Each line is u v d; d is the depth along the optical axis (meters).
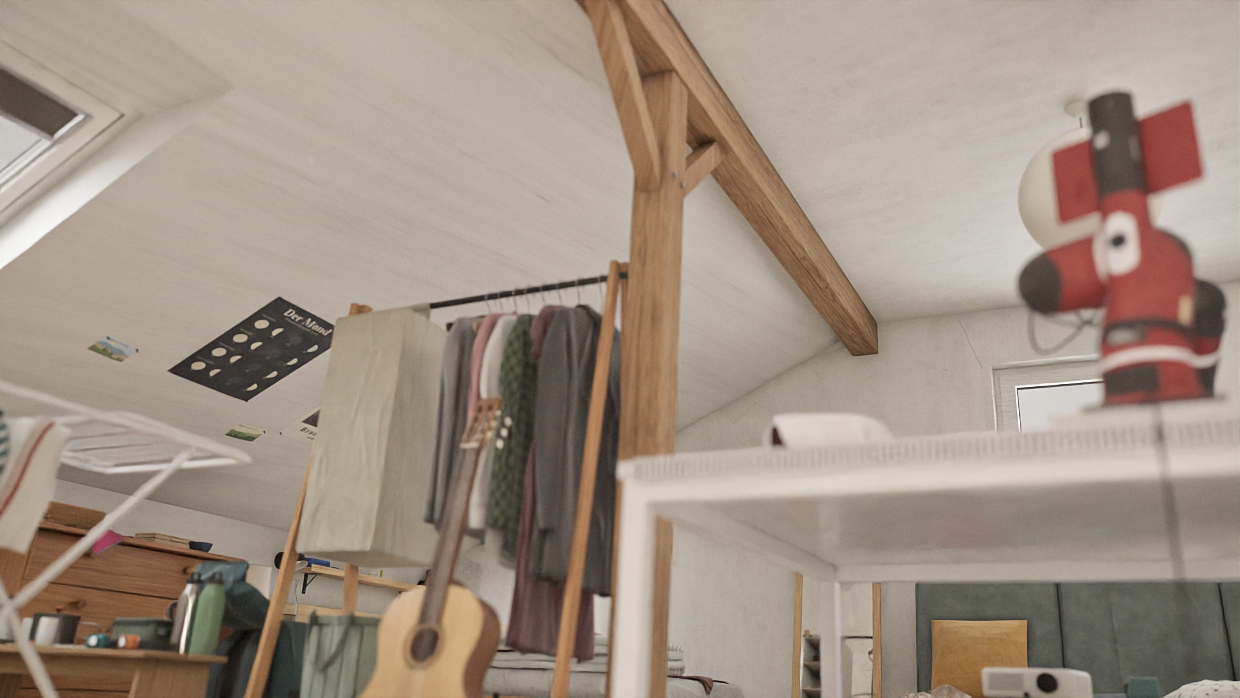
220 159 2.934
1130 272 1.614
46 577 2.018
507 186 3.467
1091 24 2.997
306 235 3.324
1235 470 1.423
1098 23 2.991
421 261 3.644
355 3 2.657
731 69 3.303
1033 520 2.094
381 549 2.855
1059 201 1.822
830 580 2.866
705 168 3.264
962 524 2.180
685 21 3.083
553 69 3.093
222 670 3.128
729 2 2.989
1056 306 1.811
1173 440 1.438
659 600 2.519
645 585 1.834
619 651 1.794
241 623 3.085
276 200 3.146
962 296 4.981
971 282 4.815
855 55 3.198
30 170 2.930
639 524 1.860
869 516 2.148
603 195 3.692
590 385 2.791
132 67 2.683
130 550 3.817
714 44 3.183
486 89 3.066
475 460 2.399
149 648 2.681
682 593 5.371
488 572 5.979
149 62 2.656
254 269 3.373
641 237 2.868
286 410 4.143
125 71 2.702
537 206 3.613
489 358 2.739
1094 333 4.852
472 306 3.988
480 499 2.606
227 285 3.392
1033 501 1.914
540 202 3.600
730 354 5.124
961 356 5.112
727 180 3.648
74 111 2.846
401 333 3.054
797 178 3.959
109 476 4.095
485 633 2.158
